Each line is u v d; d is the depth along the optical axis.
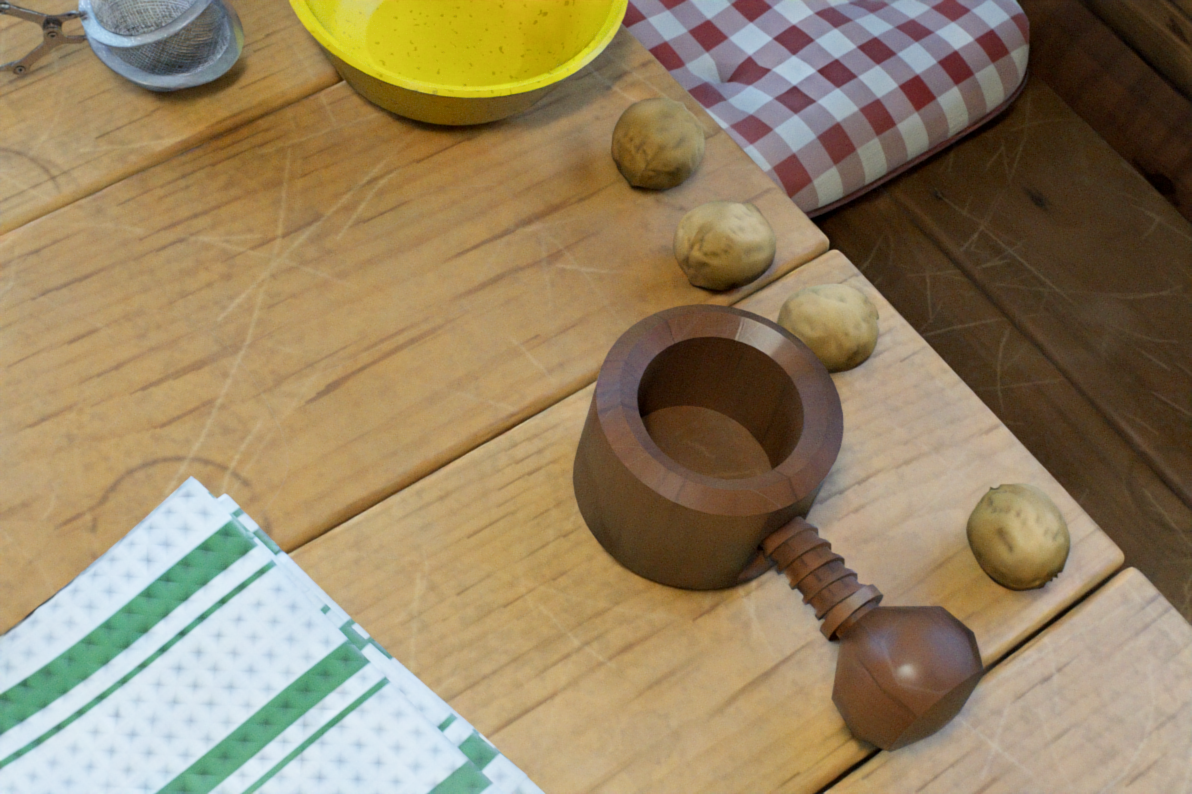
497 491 0.595
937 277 1.066
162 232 0.629
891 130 1.069
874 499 0.617
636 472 0.548
